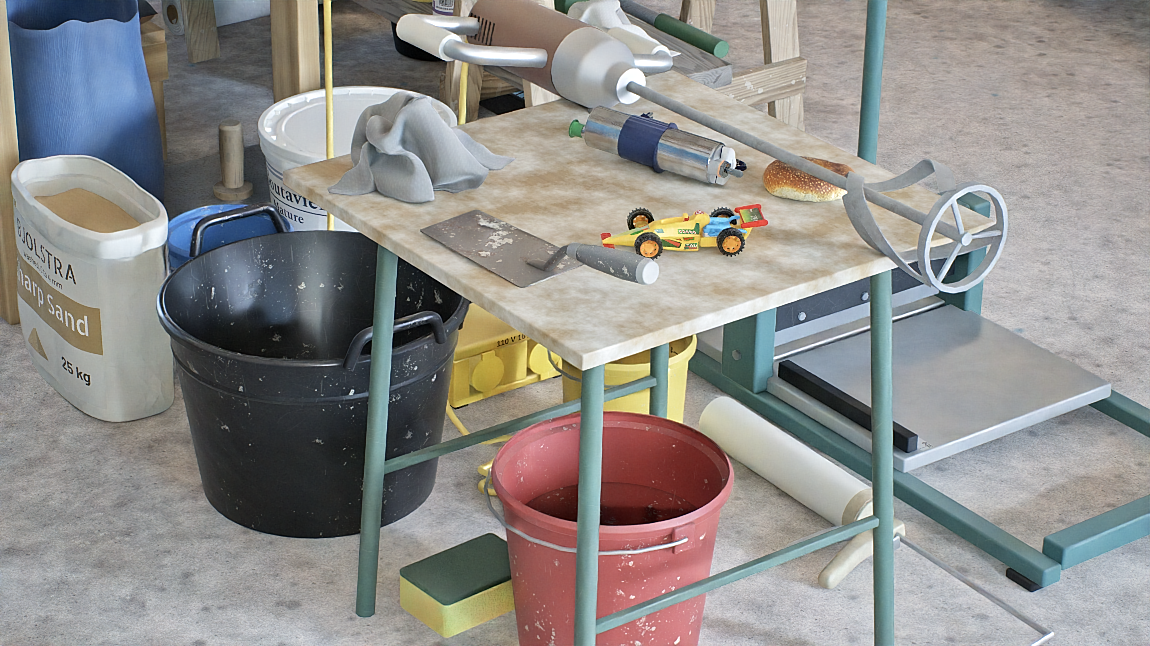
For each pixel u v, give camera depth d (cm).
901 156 468.5
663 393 345.5
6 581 336.9
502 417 378.6
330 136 370.6
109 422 375.5
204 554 343.6
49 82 407.9
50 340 378.4
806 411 371.7
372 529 324.8
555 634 314.0
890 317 301.8
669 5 539.0
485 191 301.1
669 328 270.4
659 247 284.0
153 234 364.8
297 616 330.6
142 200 377.1
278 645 324.6
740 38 522.0
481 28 333.8
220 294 362.4
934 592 337.9
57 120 409.5
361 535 325.8
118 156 415.7
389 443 342.7
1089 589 339.1
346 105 410.2
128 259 363.8
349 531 347.6
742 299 276.5
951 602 335.8
